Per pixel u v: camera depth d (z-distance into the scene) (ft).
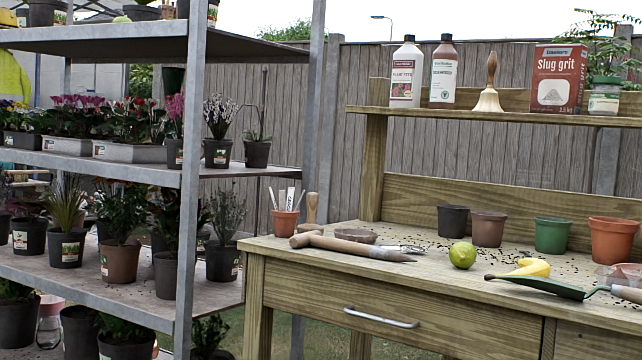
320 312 4.421
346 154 15.900
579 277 4.198
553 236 4.948
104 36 5.555
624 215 4.968
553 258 4.821
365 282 4.207
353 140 15.752
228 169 6.023
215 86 18.295
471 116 5.140
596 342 3.409
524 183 13.426
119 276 6.244
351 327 4.282
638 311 3.426
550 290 3.548
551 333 3.541
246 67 17.634
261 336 4.740
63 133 7.153
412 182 5.987
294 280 4.538
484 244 5.085
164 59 7.765
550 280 3.718
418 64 5.595
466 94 5.658
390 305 4.108
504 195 5.498
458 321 3.849
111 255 6.197
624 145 12.326
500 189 5.516
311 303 4.461
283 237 4.914
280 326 11.203
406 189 6.025
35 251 7.227
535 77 5.006
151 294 5.980
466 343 3.825
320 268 4.407
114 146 6.065
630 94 4.913
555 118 4.771
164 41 6.111
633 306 3.510
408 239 5.241
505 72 13.574
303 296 4.499
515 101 5.415
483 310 3.758
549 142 13.115
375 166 6.027
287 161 16.945
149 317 5.356
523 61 13.344
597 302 3.563
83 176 15.487
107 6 20.335
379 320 4.005
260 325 4.720
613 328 3.271
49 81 21.928
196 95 5.011
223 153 5.998
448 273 4.056
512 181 13.566
